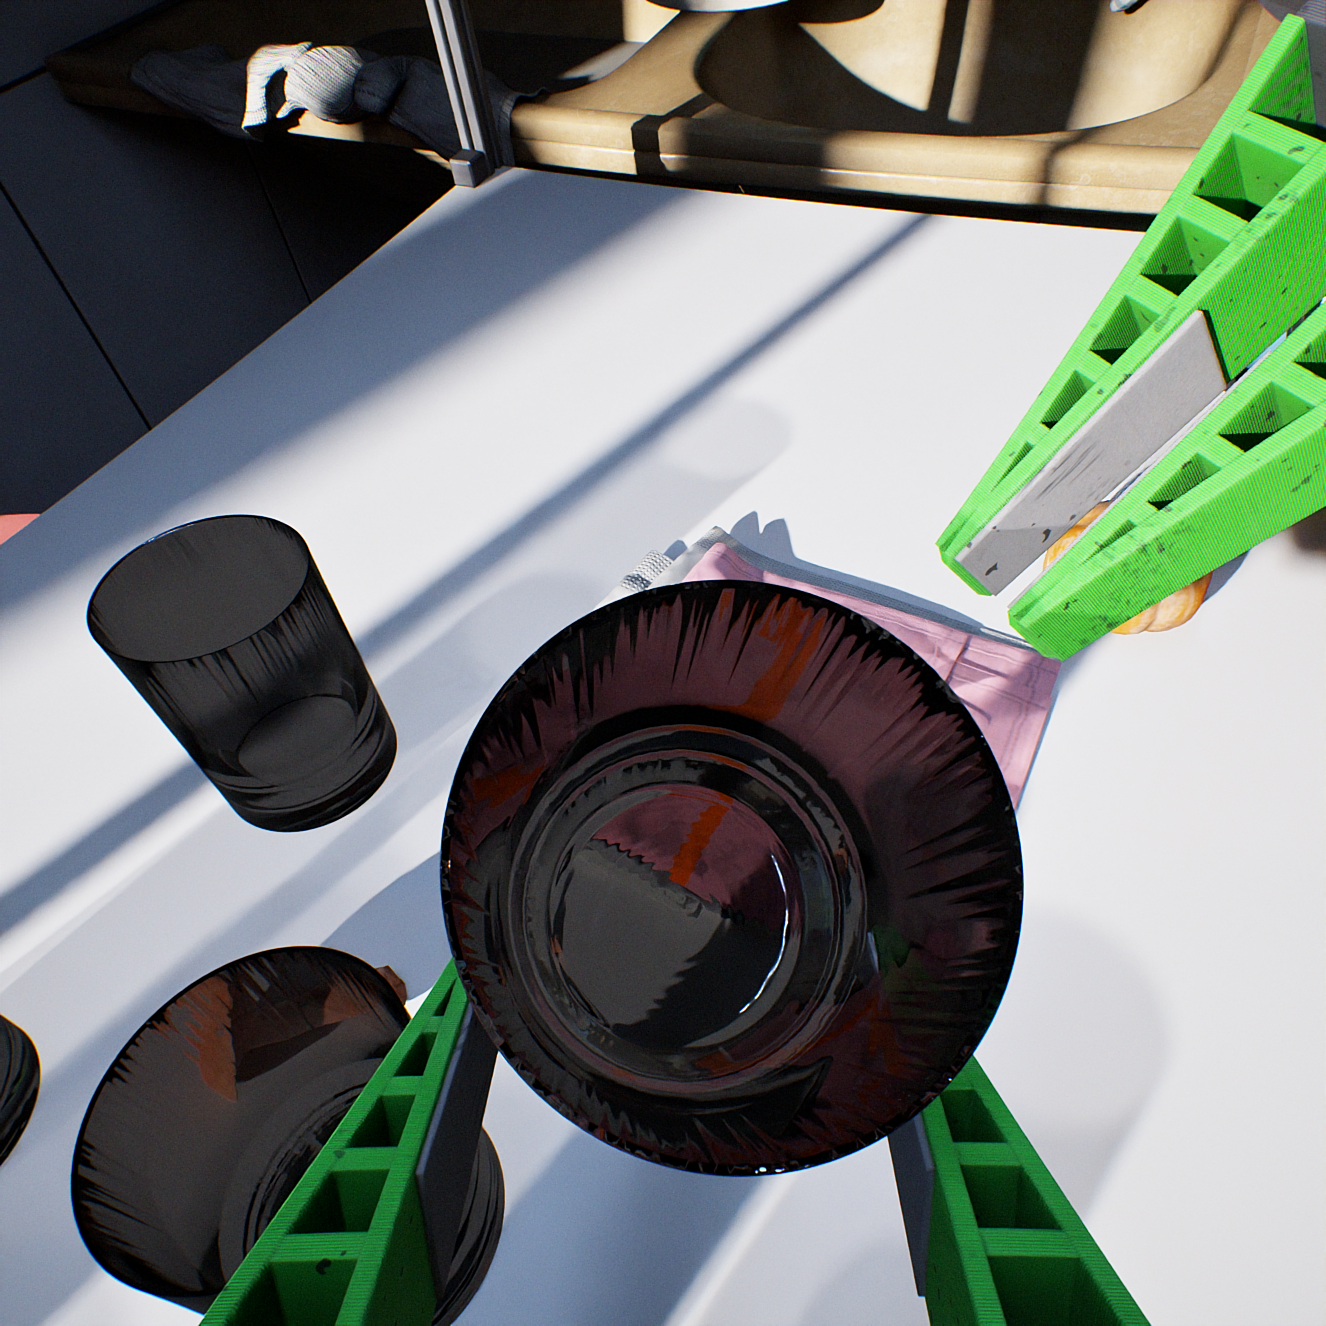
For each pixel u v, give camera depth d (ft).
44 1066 1.095
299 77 3.130
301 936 1.164
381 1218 0.404
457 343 1.995
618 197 2.350
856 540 1.519
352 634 1.482
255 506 1.704
